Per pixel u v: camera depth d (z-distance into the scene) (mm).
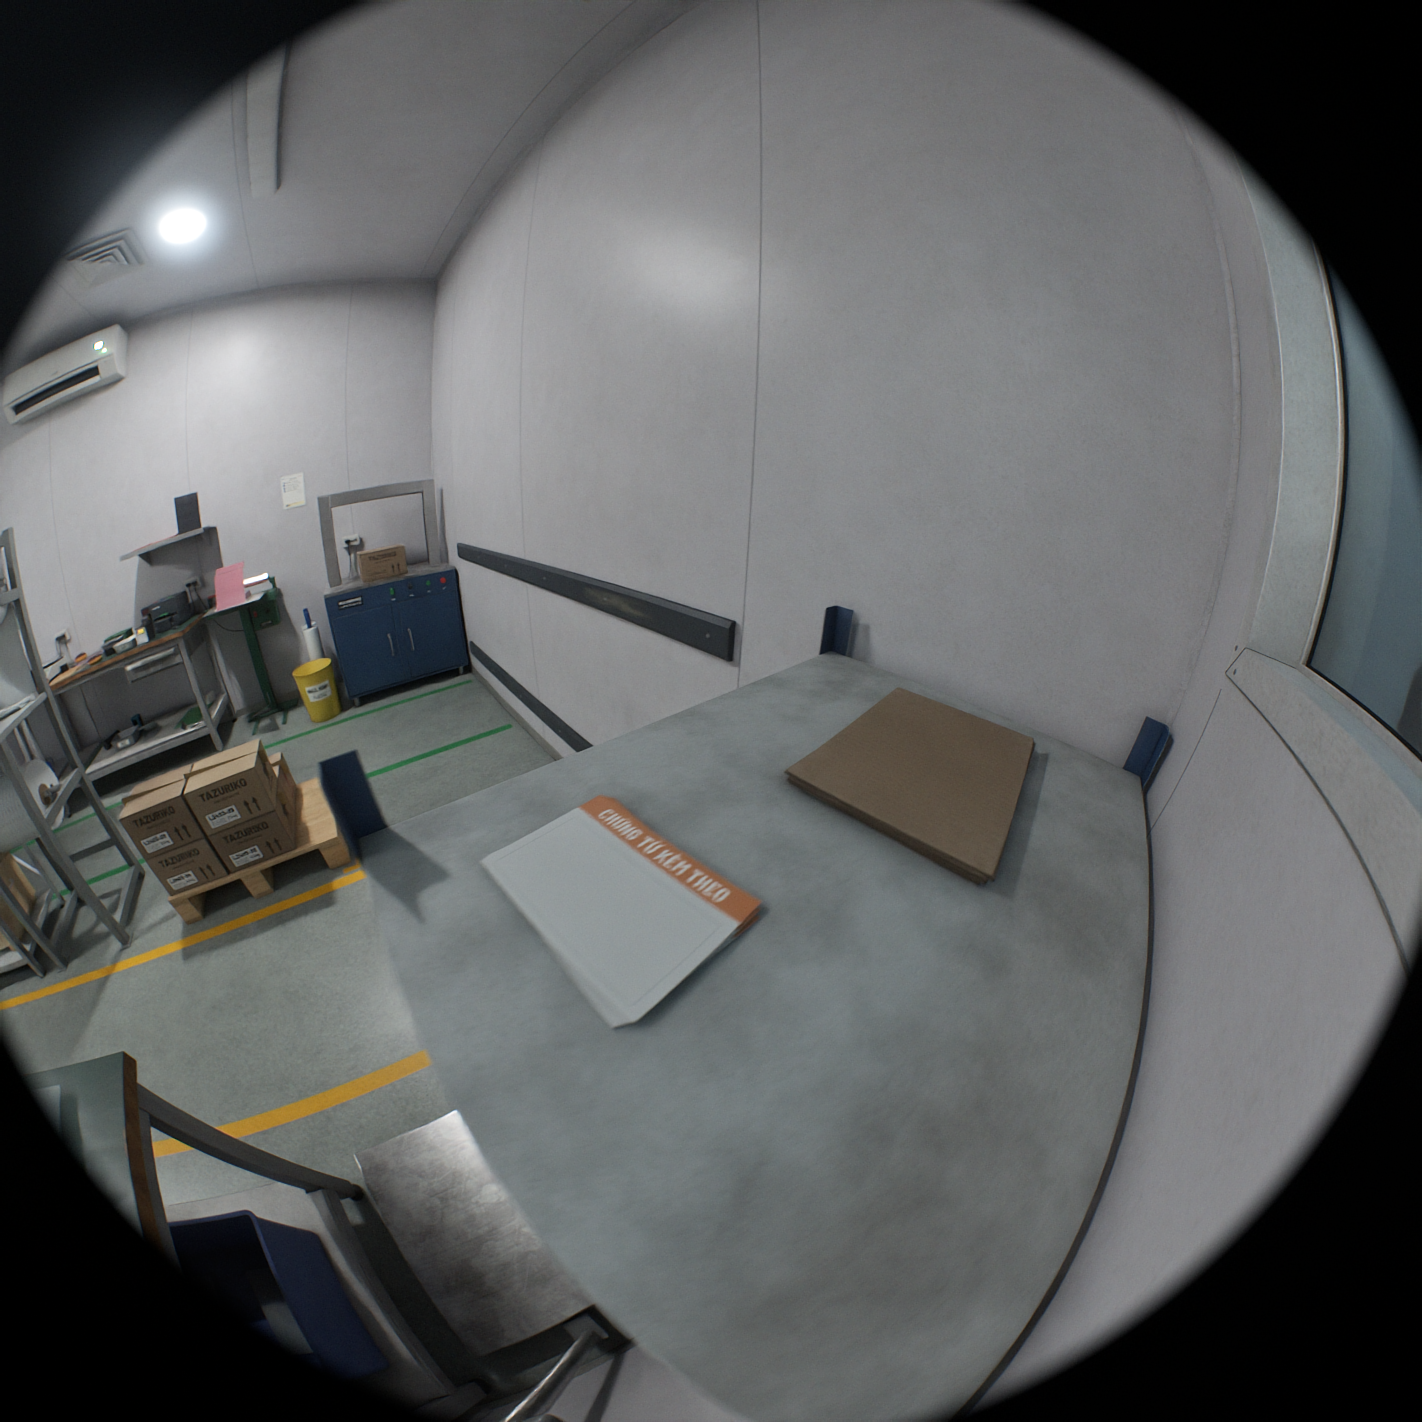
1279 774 117
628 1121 152
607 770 422
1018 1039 169
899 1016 201
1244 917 106
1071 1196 71
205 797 850
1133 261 189
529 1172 120
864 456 609
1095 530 394
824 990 223
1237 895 123
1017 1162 103
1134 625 386
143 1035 379
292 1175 257
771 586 832
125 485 1026
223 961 758
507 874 289
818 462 672
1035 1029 172
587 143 686
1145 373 261
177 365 976
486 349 1511
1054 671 490
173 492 1325
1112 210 161
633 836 335
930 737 452
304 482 1985
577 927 255
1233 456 210
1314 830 69
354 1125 527
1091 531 399
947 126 225
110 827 722
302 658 2372
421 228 1269
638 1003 211
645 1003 211
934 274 399
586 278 919
